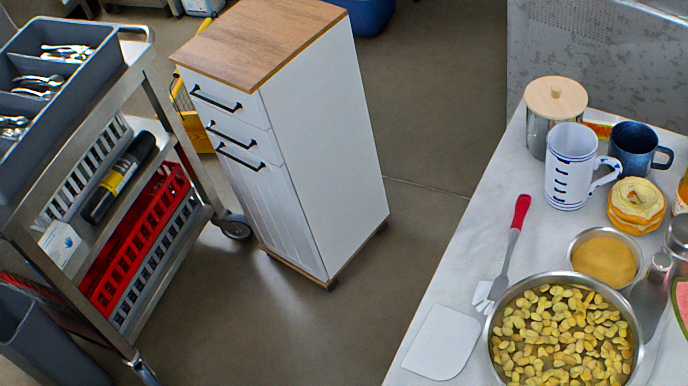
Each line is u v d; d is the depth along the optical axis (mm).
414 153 2369
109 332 1736
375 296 2128
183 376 2028
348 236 2040
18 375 2040
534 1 1564
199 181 1917
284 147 1548
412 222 2242
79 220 1603
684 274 1062
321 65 1486
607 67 1646
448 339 1048
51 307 1892
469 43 2626
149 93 1573
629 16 1467
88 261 1564
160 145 1698
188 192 1927
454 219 2244
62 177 1372
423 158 2358
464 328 1056
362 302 2121
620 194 1094
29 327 1557
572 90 1095
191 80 1450
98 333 1721
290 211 1767
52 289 1524
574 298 977
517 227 1101
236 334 2084
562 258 1109
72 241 1540
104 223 1593
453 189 2297
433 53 2602
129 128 1698
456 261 1109
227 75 1354
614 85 1689
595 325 967
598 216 1143
